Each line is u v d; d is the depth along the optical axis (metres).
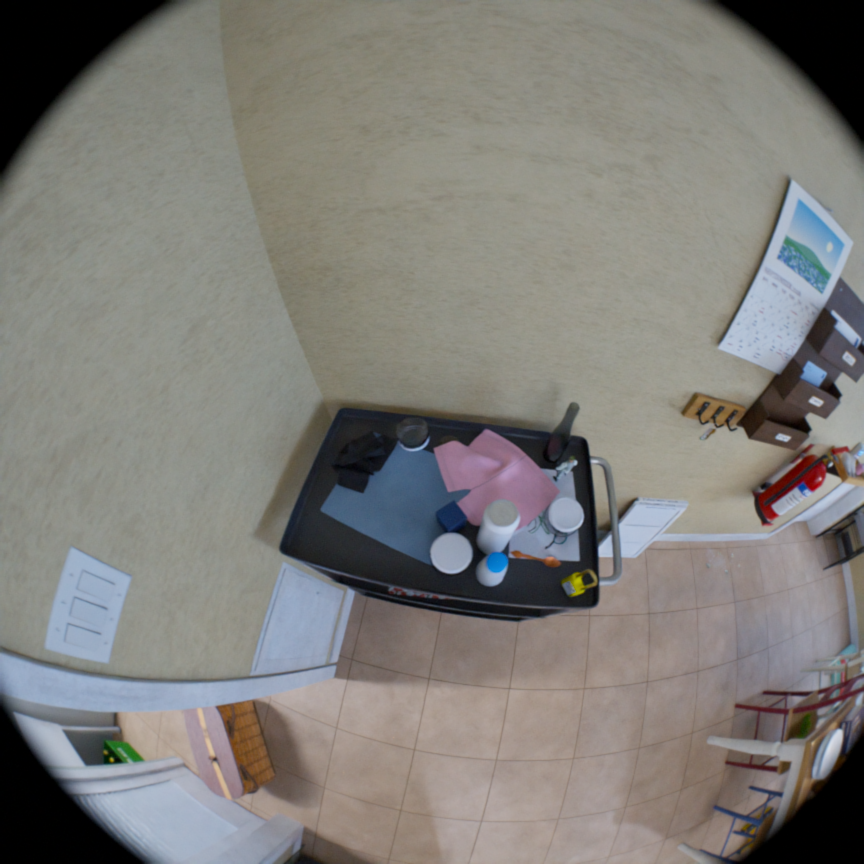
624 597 1.210
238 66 0.148
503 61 0.185
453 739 0.866
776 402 0.492
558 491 0.690
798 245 0.199
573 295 0.498
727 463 0.762
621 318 0.507
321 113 0.270
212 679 0.395
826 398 0.339
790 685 0.523
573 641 1.114
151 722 0.620
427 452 0.770
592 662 1.036
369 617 1.229
